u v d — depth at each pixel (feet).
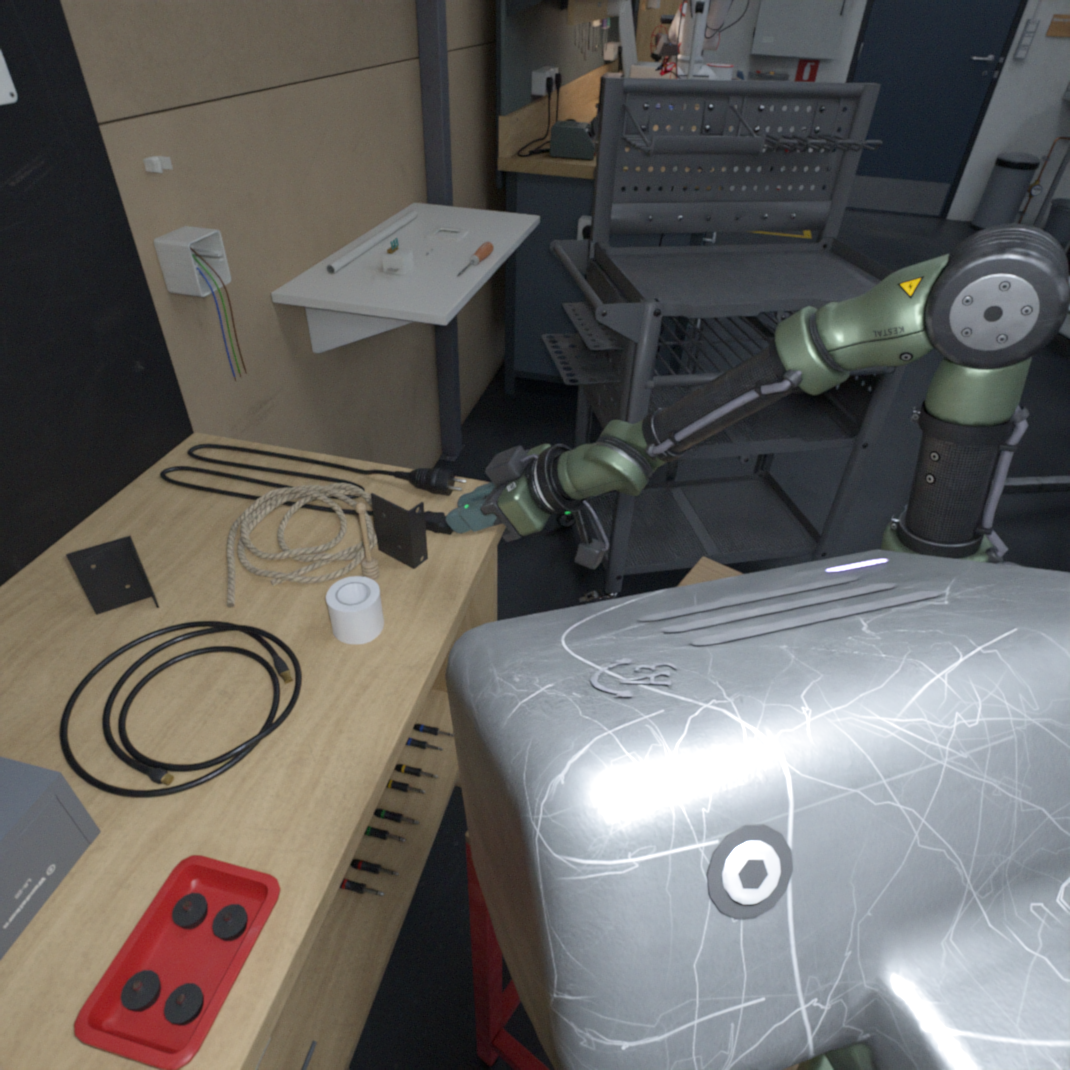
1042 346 1.376
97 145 2.770
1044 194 17.523
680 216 5.583
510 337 9.135
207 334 3.974
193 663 2.433
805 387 1.677
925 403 1.625
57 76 2.557
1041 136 16.854
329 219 5.022
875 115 17.371
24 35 2.413
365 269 4.899
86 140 2.718
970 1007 0.202
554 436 8.868
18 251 2.529
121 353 3.070
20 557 2.758
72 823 1.843
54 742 2.169
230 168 3.918
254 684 2.373
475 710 0.290
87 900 1.810
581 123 7.860
